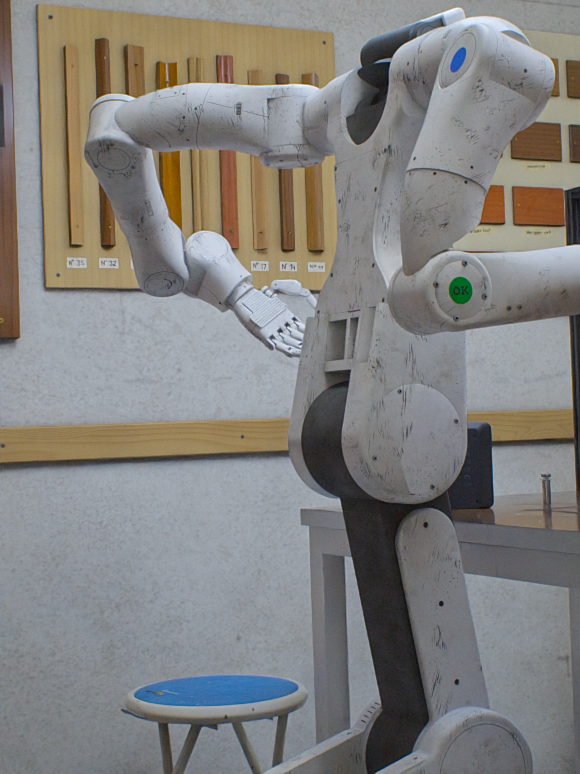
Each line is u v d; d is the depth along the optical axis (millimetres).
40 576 2737
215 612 2889
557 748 3233
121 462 2815
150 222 2177
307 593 2979
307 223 2993
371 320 1714
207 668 2877
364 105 1834
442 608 1739
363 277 1747
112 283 2808
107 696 2785
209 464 2895
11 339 2730
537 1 3288
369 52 1831
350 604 3021
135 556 2820
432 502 1752
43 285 2761
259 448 2924
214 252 2291
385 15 3112
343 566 2348
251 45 2957
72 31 2792
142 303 2846
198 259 2277
